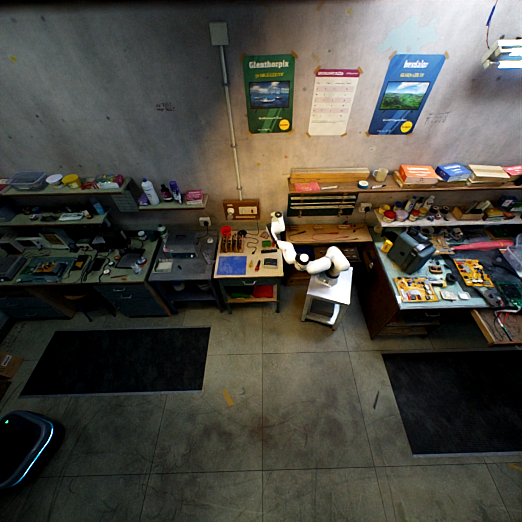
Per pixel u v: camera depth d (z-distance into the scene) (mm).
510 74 1512
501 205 2214
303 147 1849
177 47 1373
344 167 1990
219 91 1547
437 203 2313
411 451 1976
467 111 1676
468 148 1887
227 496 1819
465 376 2329
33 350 2534
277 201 2248
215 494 1826
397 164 1980
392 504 1783
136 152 1848
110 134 1739
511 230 2446
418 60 1445
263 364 2421
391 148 1872
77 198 2168
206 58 1415
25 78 1469
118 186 1896
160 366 2417
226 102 1597
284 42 1367
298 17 1289
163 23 1295
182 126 1708
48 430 1918
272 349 2515
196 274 2239
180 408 2186
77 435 2067
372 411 2156
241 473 1901
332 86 1539
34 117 1640
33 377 2364
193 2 144
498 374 2337
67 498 1821
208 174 2011
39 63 1415
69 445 2024
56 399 2242
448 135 1803
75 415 2160
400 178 1936
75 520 1748
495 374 2338
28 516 1763
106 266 2285
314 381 2317
